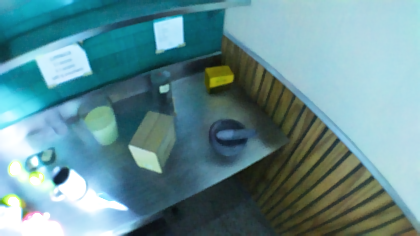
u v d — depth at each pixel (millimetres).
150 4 633
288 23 663
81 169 702
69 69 726
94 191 653
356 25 451
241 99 1012
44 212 564
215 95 1018
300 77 714
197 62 1060
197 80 1085
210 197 833
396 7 332
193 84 1062
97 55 766
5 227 482
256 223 1443
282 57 757
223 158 791
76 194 602
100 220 589
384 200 513
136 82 943
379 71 441
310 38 609
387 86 433
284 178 1014
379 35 404
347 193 673
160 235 1205
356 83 520
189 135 851
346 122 597
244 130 737
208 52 1088
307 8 568
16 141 733
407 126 406
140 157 680
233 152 740
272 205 1223
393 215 484
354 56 495
